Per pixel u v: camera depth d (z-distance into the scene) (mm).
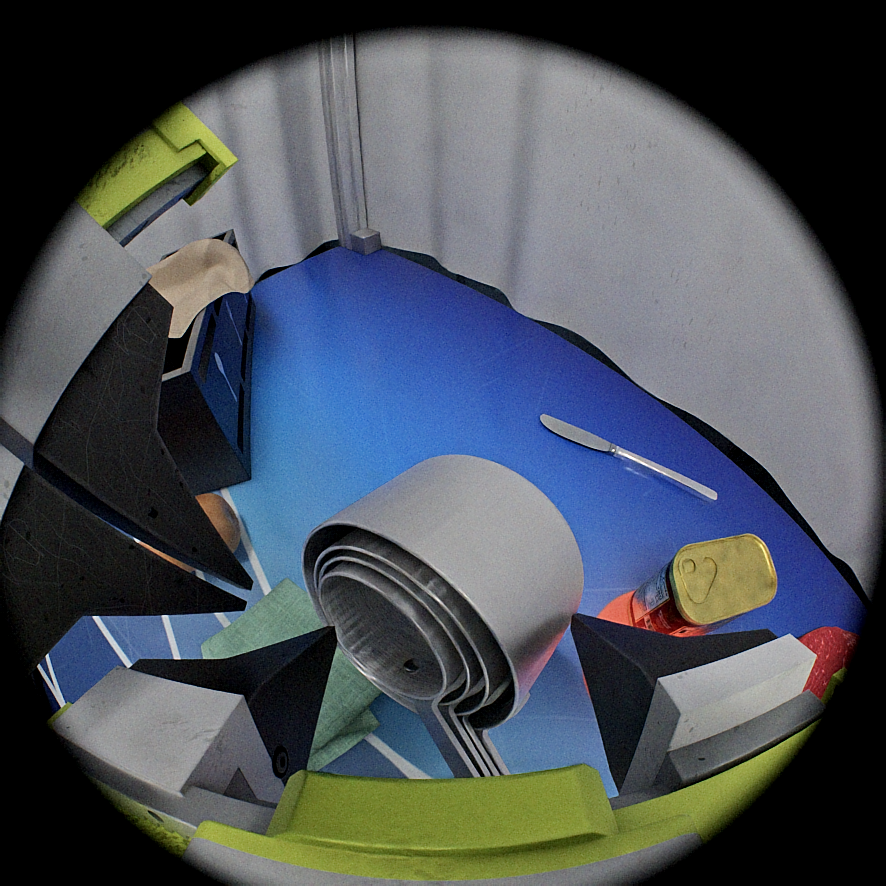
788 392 294
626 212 321
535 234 407
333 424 402
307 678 96
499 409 411
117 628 276
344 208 562
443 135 398
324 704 244
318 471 370
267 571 316
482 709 122
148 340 57
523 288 477
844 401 234
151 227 393
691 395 395
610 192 316
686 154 215
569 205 356
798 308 232
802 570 295
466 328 488
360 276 573
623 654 76
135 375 56
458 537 98
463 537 98
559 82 234
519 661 90
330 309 521
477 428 397
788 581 291
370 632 136
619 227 340
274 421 406
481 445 385
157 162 57
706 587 219
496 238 483
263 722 68
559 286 449
